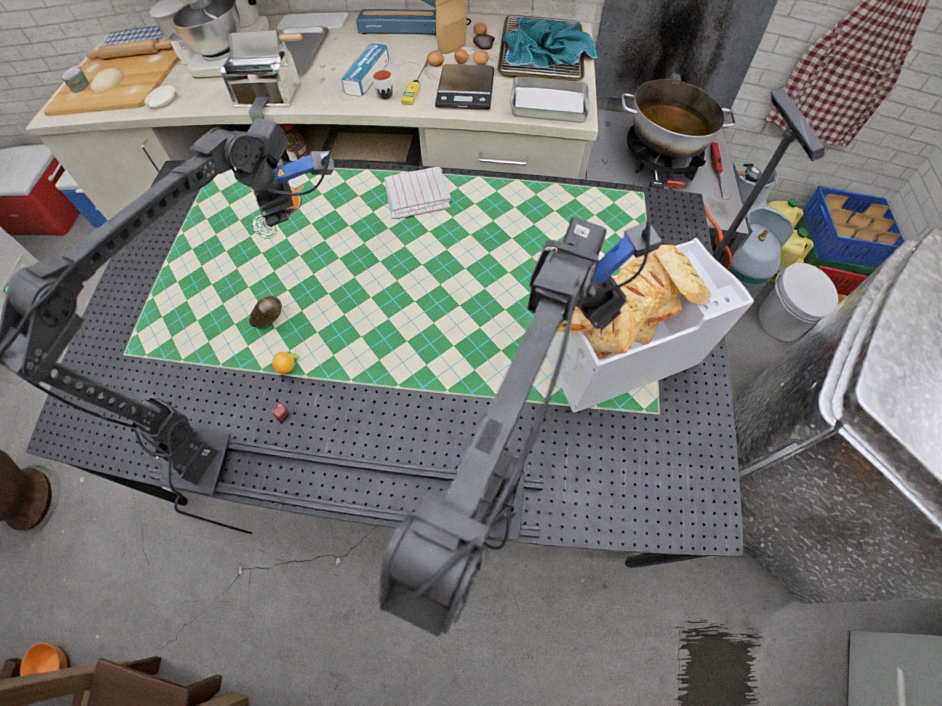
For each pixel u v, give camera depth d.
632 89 1.790
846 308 1.170
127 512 1.701
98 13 1.615
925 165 1.773
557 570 1.628
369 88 1.404
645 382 1.091
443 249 1.289
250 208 1.368
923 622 1.459
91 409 1.089
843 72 1.473
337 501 1.001
